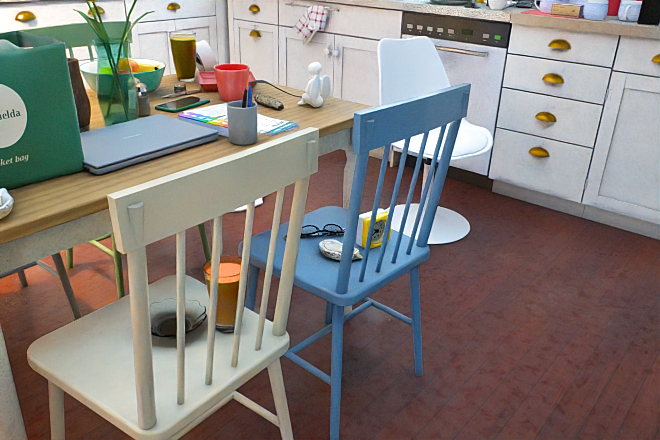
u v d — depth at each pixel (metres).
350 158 1.794
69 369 1.114
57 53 1.106
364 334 1.986
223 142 1.413
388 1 3.079
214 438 1.557
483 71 2.895
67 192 1.116
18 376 1.750
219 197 0.871
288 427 1.348
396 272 1.491
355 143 1.165
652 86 2.447
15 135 1.081
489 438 1.585
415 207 2.906
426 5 2.950
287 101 1.784
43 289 2.176
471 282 2.311
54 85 1.118
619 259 2.518
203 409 1.055
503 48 2.796
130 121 1.468
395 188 1.345
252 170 0.910
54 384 1.199
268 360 1.177
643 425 1.645
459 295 2.223
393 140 1.227
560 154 2.783
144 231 0.790
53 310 2.058
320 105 1.733
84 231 1.150
